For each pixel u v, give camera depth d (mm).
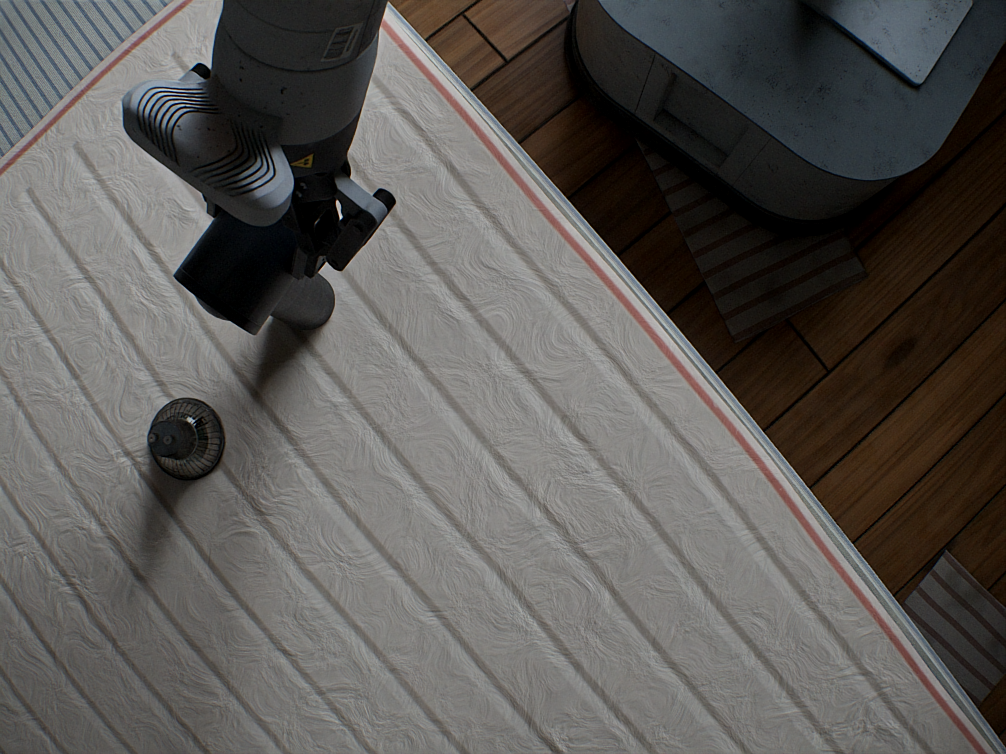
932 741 771
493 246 795
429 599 781
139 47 807
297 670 778
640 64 1135
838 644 776
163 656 778
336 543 784
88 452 788
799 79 1063
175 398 790
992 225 1358
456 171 799
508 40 1374
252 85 421
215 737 774
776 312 1349
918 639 802
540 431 788
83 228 799
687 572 781
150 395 791
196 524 785
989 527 1333
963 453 1339
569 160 1363
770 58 1065
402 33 806
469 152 800
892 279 1354
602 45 1175
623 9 1068
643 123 1301
